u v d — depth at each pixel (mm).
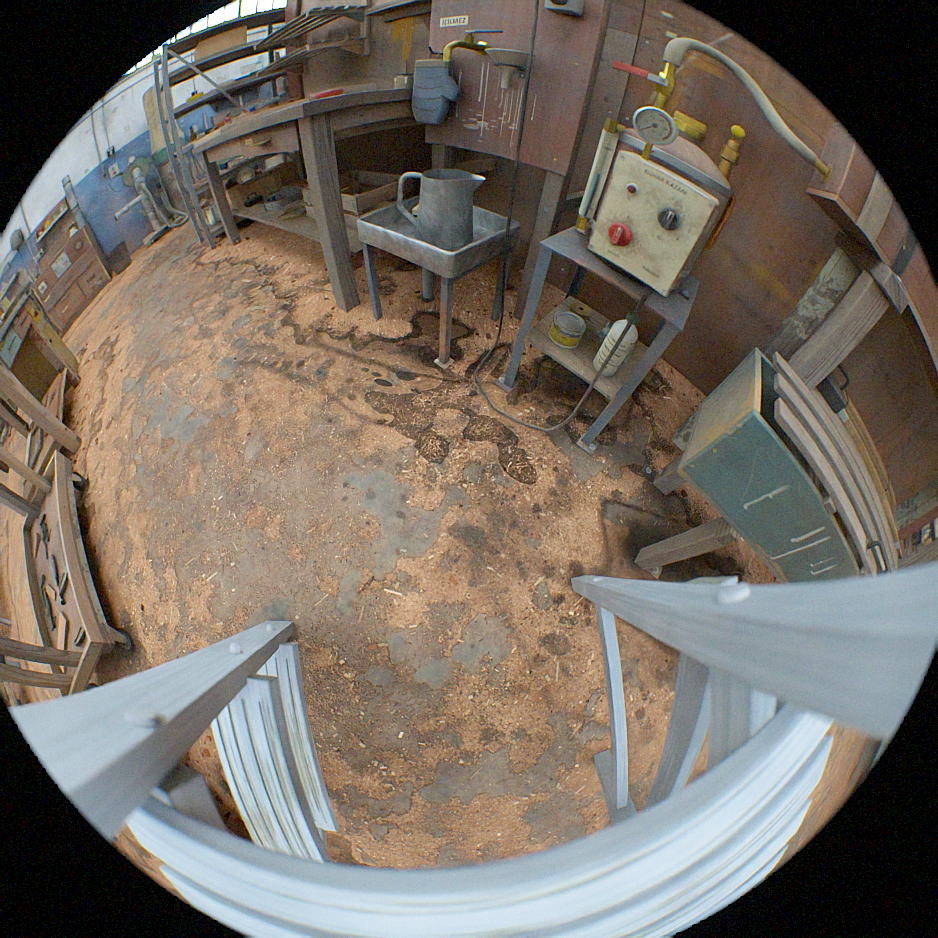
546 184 633
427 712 618
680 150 250
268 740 215
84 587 437
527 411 968
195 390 943
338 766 528
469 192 607
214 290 1209
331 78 697
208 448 852
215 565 711
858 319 168
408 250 704
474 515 828
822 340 267
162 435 858
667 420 997
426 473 867
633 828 50
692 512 862
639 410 1008
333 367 998
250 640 372
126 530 700
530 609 737
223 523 762
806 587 74
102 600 573
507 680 661
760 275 566
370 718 599
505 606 738
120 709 62
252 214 1163
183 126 987
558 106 397
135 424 869
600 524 835
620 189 332
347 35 392
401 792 511
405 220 839
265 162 2090
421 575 758
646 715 608
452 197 602
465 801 508
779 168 239
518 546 801
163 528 729
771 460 313
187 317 1125
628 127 495
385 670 656
